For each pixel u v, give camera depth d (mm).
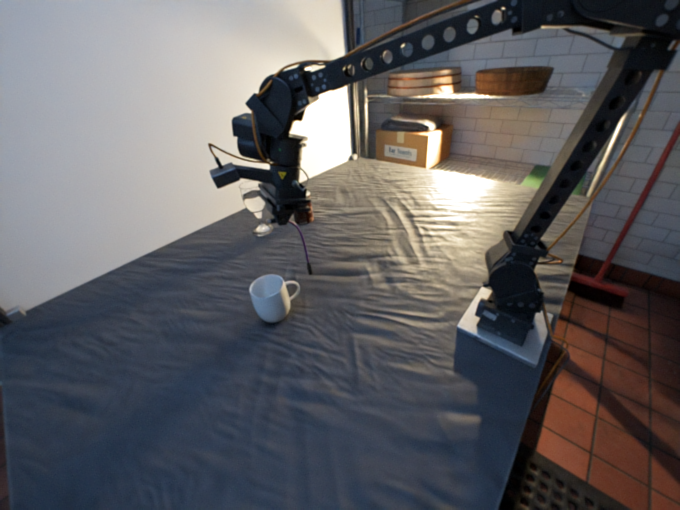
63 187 757
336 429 464
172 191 973
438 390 501
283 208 513
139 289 816
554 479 909
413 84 1426
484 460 410
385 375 534
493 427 444
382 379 528
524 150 1616
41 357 638
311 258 868
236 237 1014
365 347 589
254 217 1134
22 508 404
